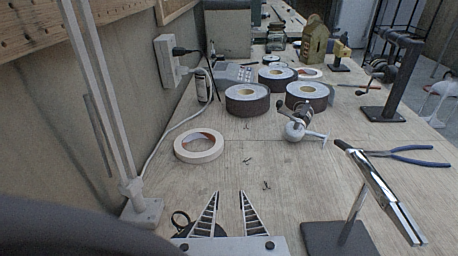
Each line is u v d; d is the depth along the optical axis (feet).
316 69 2.975
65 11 0.653
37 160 0.810
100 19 1.033
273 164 1.629
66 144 0.940
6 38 0.628
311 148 1.765
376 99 2.394
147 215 1.231
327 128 1.980
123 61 1.375
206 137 1.891
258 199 1.383
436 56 10.471
